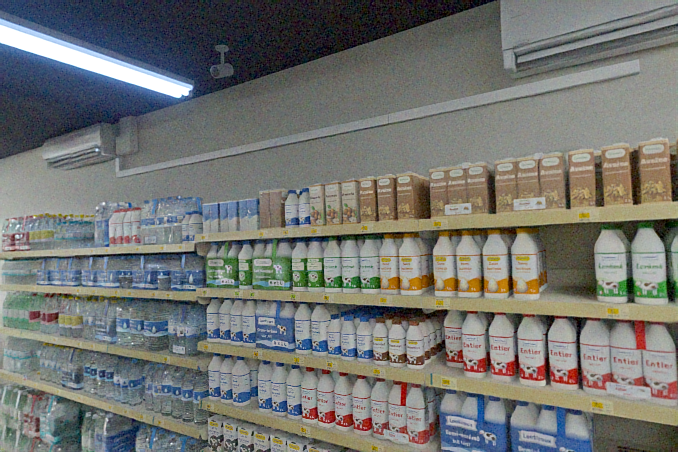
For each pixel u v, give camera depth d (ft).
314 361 6.411
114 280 9.474
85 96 10.166
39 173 14.856
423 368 5.705
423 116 7.273
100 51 7.715
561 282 6.116
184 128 10.754
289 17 6.949
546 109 6.327
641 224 4.436
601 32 5.600
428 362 5.916
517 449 4.978
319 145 8.524
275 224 6.983
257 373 7.710
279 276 6.924
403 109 7.552
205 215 7.876
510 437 5.299
